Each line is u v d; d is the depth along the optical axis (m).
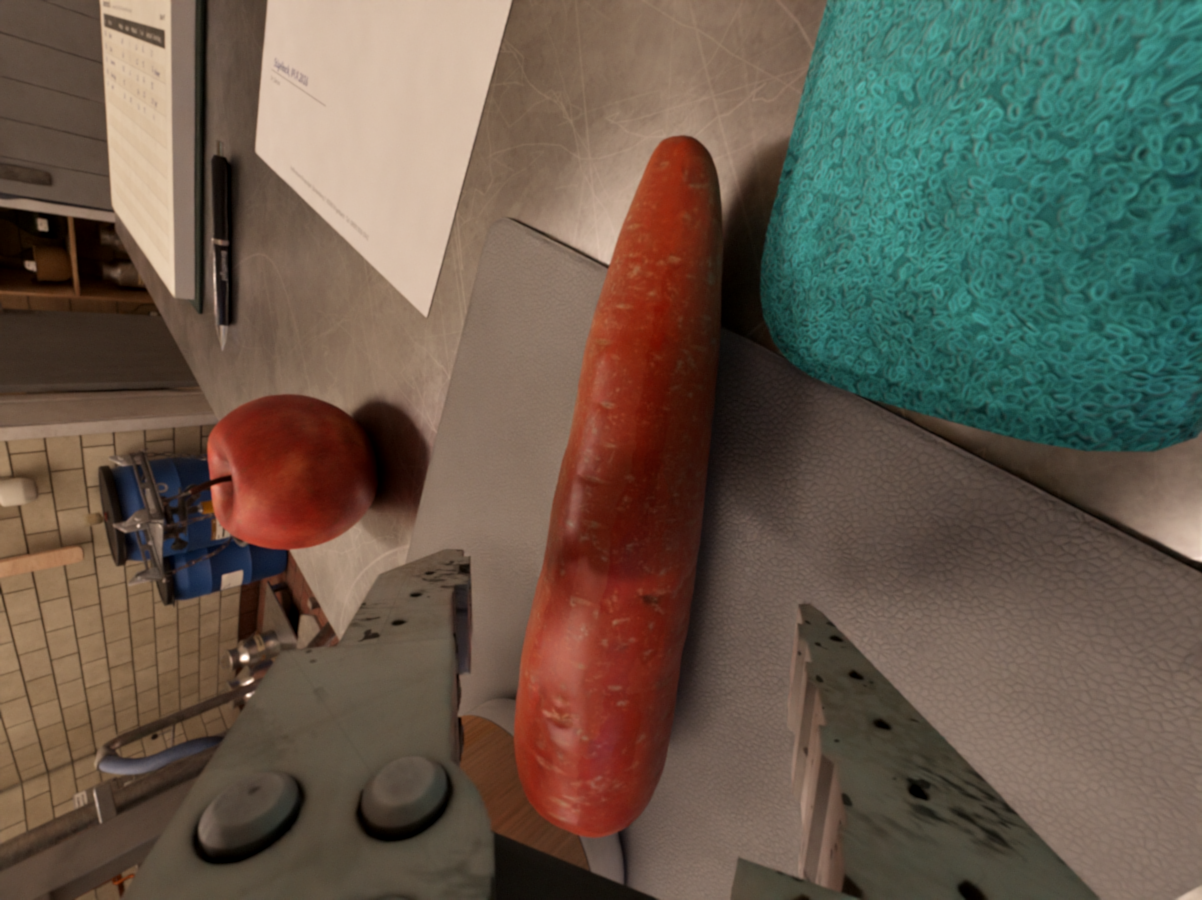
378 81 0.203
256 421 0.207
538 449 0.163
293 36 0.250
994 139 0.066
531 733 0.114
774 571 0.115
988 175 0.067
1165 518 0.075
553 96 0.144
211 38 0.332
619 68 0.129
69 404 2.399
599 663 0.105
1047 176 0.062
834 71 0.090
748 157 0.110
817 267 0.095
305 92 0.248
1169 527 0.075
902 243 0.081
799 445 0.108
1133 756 0.079
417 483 0.220
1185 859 0.076
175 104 0.356
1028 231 0.065
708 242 0.097
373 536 0.255
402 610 0.080
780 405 0.109
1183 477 0.073
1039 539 0.083
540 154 0.150
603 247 0.139
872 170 0.084
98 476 2.461
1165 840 0.077
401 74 0.192
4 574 2.397
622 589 0.103
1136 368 0.060
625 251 0.100
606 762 0.108
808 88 0.096
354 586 0.279
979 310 0.073
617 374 0.099
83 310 4.425
